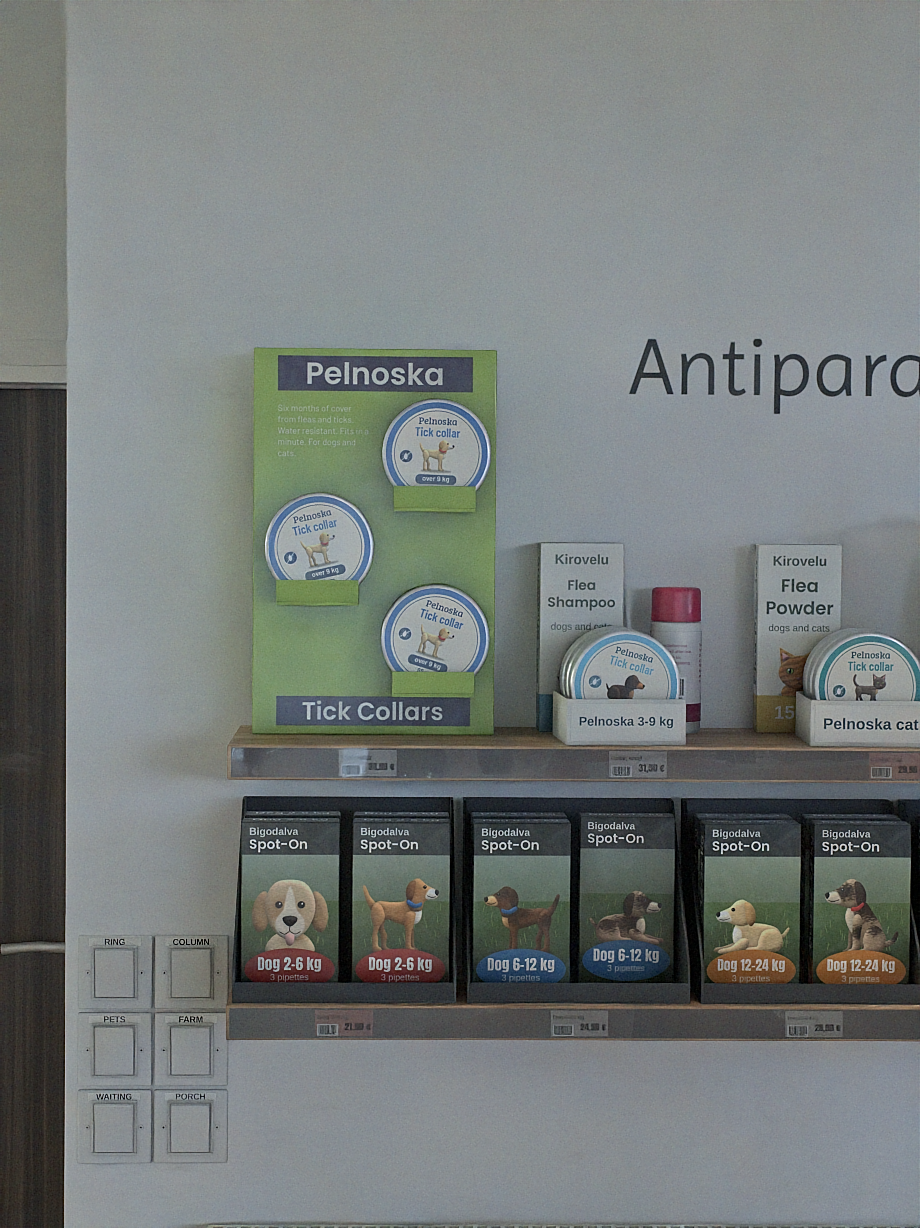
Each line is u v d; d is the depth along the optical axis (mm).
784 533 2924
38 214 4366
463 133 2893
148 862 2916
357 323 2898
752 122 2903
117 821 2913
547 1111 2944
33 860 4522
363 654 2802
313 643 2799
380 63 2887
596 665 2710
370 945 2751
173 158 2884
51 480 4495
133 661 2906
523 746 2694
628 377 2911
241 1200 2936
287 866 2744
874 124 2908
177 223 2887
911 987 2730
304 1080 2933
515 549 2915
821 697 2722
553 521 2915
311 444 2790
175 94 2881
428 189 2894
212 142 2884
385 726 2806
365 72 2887
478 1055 2938
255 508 2791
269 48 2882
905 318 2918
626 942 2818
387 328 2900
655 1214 2953
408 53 2887
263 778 2686
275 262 2892
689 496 2919
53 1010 4535
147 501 2899
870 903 2766
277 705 2801
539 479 2912
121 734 2909
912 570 2931
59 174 4364
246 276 2892
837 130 2907
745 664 2929
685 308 2910
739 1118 2951
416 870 2749
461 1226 2910
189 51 2879
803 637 2864
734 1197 2955
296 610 2797
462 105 2892
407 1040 2935
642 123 2899
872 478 2925
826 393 2918
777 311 2913
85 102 2878
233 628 2908
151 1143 2924
